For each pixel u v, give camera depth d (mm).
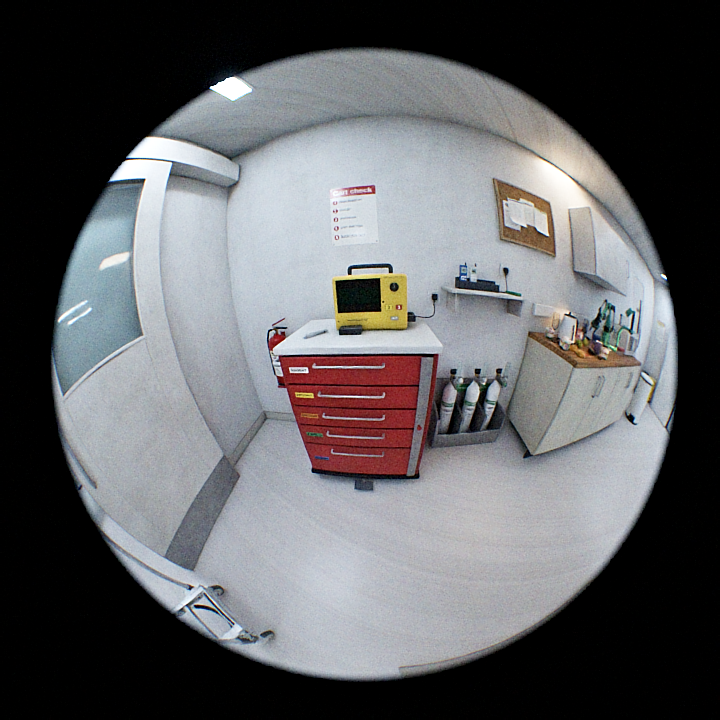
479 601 308
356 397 800
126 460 298
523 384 1266
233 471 1092
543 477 893
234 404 1374
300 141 725
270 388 1661
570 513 504
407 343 737
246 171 827
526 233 858
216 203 847
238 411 1417
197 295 943
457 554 641
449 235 1003
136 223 246
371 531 864
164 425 602
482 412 1308
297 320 1361
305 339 854
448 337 1301
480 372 1253
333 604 429
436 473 1202
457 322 1247
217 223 943
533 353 1133
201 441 857
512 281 1055
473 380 1308
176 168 291
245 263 1193
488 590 353
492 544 623
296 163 830
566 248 802
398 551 731
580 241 641
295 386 851
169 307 723
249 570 525
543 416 972
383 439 937
